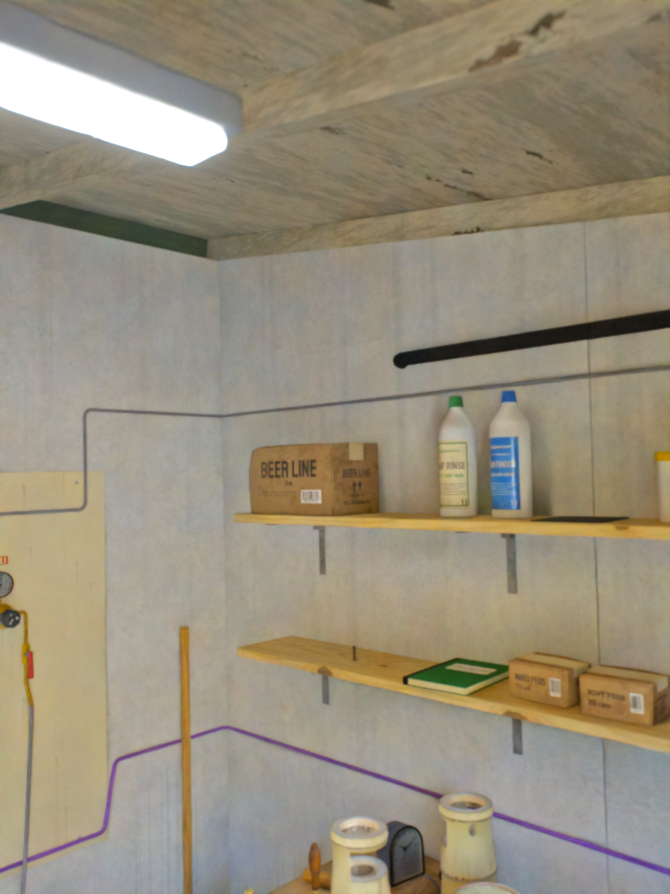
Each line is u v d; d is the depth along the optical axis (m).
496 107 1.256
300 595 2.206
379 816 2.000
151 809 2.230
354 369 2.073
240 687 2.383
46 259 2.076
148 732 2.233
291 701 2.228
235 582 2.404
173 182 1.865
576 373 1.641
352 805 2.064
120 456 2.205
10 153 1.728
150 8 1.014
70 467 2.099
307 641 2.109
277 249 2.308
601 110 1.238
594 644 1.610
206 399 2.421
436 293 1.892
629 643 1.560
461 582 1.834
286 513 1.948
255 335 2.350
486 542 1.788
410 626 1.937
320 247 2.186
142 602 2.235
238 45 1.101
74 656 2.063
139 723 2.214
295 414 2.227
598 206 1.628
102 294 2.187
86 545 2.098
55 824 2.010
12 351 2.002
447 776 1.857
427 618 1.901
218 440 2.447
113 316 2.208
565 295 1.661
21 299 2.024
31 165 1.749
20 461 2.005
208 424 2.422
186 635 2.231
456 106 1.264
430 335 1.902
